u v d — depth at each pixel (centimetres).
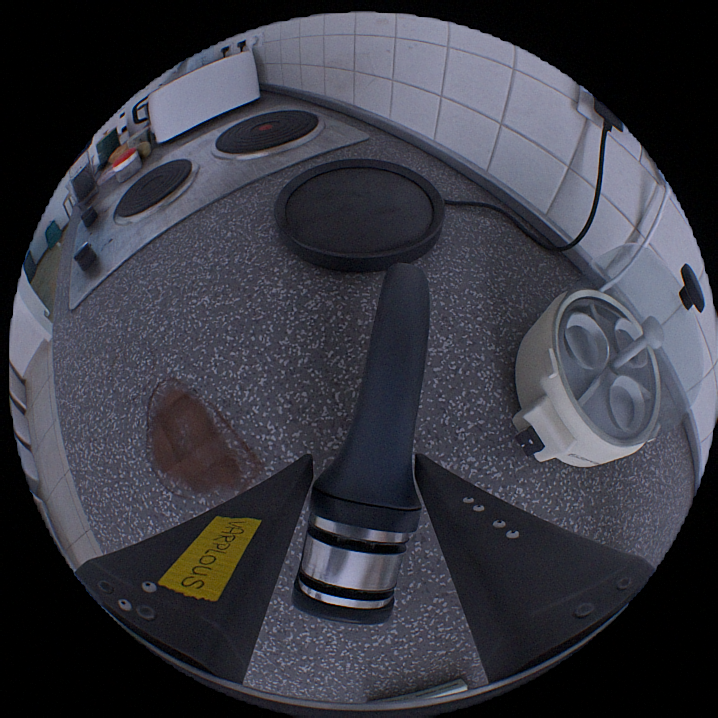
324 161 37.3
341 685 14.4
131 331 26.4
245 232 31.4
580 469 21.8
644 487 20.5
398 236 29.0
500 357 25.9
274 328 26.5
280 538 8.1
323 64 39.0
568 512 20.4
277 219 29.0
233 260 29.7
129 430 22.5
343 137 39.8
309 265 29.3
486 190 35.7
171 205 33.8
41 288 148.7
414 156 38.4
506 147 29.4
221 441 22.6
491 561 5.6
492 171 34.0
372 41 27.3
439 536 9.1
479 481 21.8
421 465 13.1
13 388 84.3
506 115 25.5
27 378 115.1
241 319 26.9
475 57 20.2
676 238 15.5
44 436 102.0
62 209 156.1
